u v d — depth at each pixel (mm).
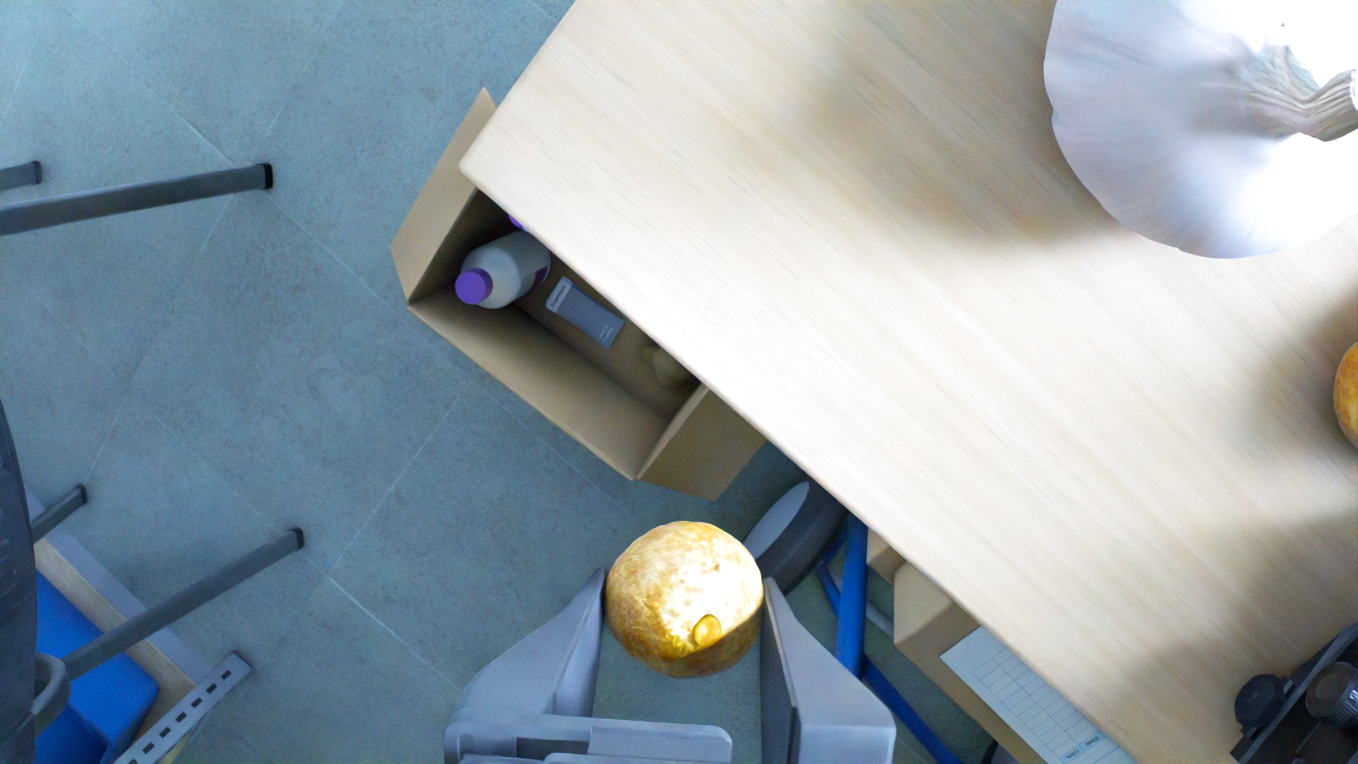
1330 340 279
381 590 1311
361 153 1126
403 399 1212
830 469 328
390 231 1148
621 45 301
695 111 303
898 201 297
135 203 979
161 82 1157
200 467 1321
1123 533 312
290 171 1153
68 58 1177
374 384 1215
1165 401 297
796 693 211
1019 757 775
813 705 206
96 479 1379
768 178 304
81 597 1328
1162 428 299
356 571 1311
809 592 1170
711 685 1240
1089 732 754
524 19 1038
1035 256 293
